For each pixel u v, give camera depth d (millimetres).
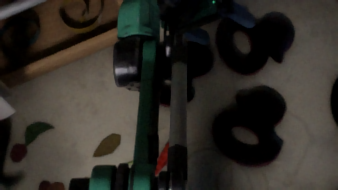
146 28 689
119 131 897
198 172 873
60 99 917
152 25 703
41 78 929
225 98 902
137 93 912
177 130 544
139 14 688
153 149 572
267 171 868
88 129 901
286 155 872
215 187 866
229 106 898
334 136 876
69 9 949
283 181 862
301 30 925
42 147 897
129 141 892
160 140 890
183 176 521
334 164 865
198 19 791
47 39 937
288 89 900
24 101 920
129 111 905
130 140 893
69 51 901
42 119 910
